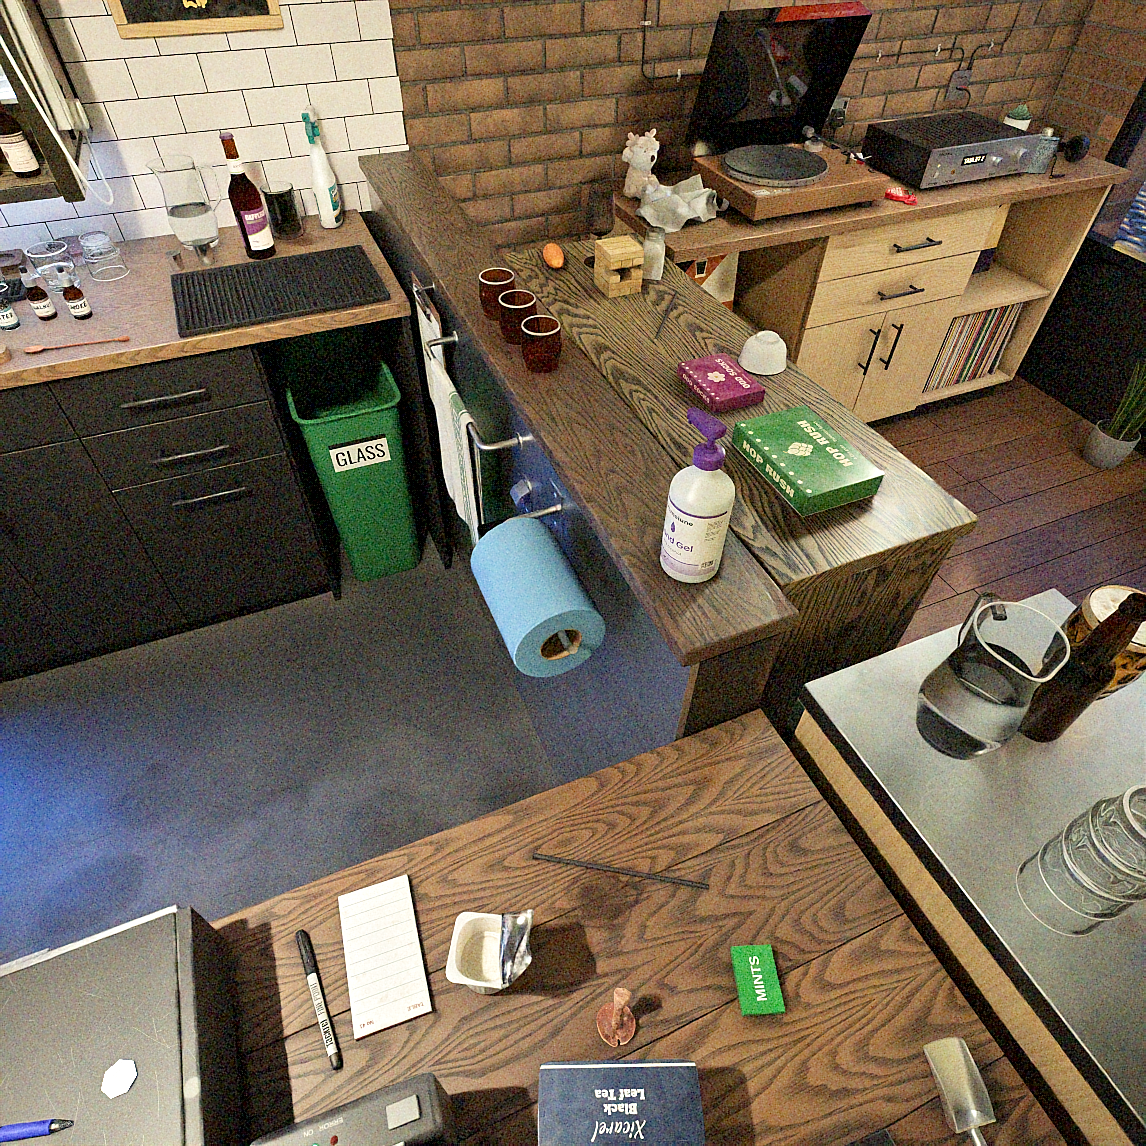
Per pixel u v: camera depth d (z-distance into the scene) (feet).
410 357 5.818
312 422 5.909
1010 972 2.406
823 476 3.341
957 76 8.096
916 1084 2.234
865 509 3.397
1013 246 9.109
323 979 2.419
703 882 2.651
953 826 2.672
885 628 3.780
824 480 3.321
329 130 6.115
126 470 5.457
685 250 6.225
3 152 4.582
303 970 2.437
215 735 6.233
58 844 5.565
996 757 2.870
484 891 2.621
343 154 6.275
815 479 3.325
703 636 2.653
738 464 3.624
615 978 2.430
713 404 3.888
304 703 6.465
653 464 3.353
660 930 2.536
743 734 3.080
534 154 6.900
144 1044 1.982
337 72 5.866
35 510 5.390
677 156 7.488
